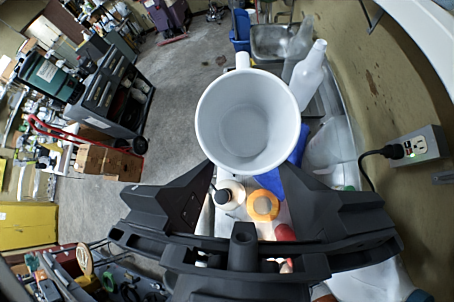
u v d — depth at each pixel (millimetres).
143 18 2109
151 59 2102
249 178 406
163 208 59
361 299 104
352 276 129
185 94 1667
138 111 1566
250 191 396
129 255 1283
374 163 270
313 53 223
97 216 1518
